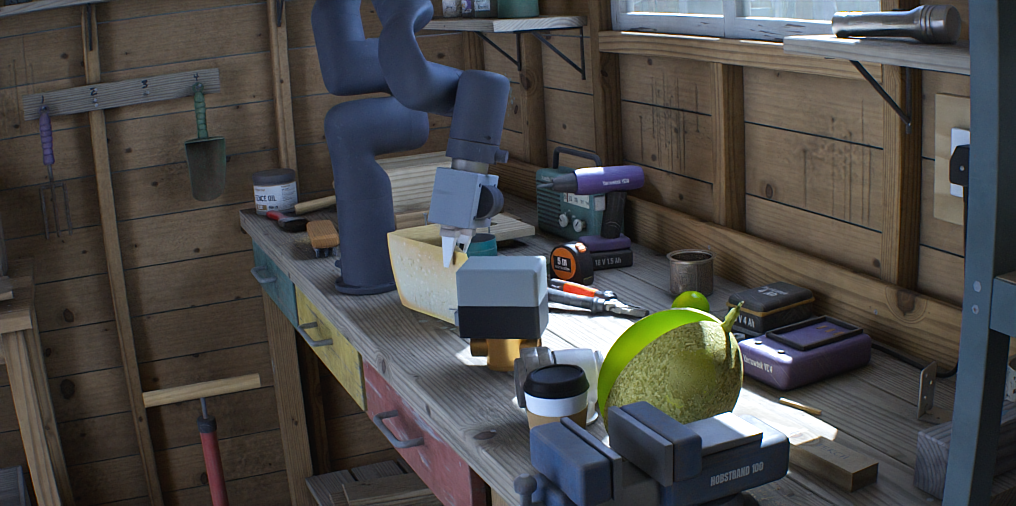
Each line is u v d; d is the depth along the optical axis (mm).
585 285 1748
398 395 1487
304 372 2704
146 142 2450
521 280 1343
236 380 2073
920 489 987
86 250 2443
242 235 2598
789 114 1621
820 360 1272
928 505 953
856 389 1251
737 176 1753
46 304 2427
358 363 1679
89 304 2473
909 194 1365
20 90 2293
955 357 1271
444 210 1518
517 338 1364
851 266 1540
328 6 1744
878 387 1251
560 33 2301
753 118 1712
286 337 2590
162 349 2574
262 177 2425
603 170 1813
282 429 2666
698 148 1879
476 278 1354
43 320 2432
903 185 1357
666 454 879
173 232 2525
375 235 1763
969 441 759
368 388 1642
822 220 1589
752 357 1298
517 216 2282
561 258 1757
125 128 2421
